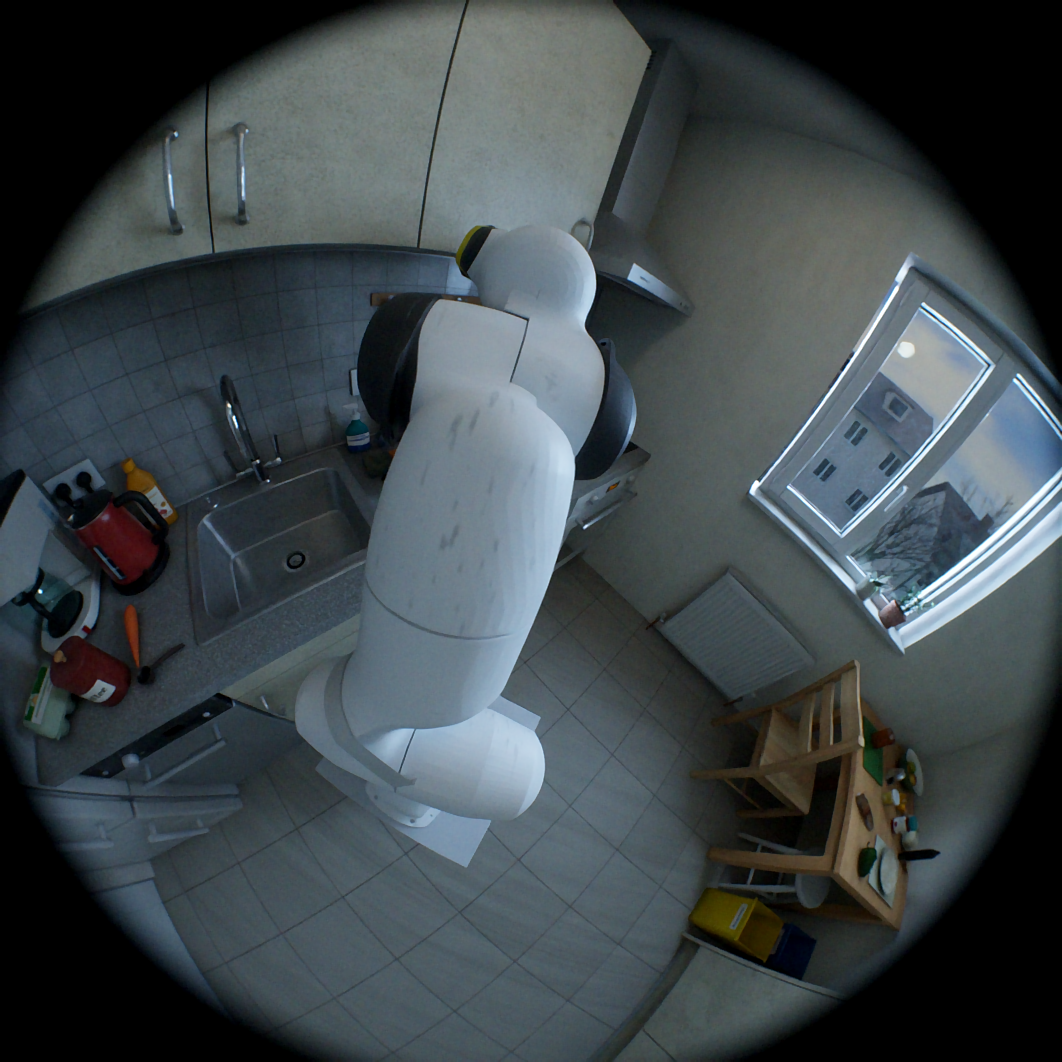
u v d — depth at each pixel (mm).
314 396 706
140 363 298
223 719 462
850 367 648
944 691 537
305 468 766
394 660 138
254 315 442
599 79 211
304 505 806
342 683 186
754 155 412
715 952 471
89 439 269
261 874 532
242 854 551
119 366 261
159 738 314
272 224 216
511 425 112
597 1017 369
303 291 486
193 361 397
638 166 498
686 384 1103
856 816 497
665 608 1696
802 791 807
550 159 354
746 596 1183
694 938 582
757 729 1441
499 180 354
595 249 602
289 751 833
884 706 789
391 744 192
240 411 524
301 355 598
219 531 617
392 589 126
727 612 1289
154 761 321
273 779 801
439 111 202
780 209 488
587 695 1433
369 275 566
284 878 560
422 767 193
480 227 236
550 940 631
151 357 312
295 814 747
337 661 228
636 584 1796
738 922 522
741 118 330
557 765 1171
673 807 1092
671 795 1134
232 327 421
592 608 1808
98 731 192
